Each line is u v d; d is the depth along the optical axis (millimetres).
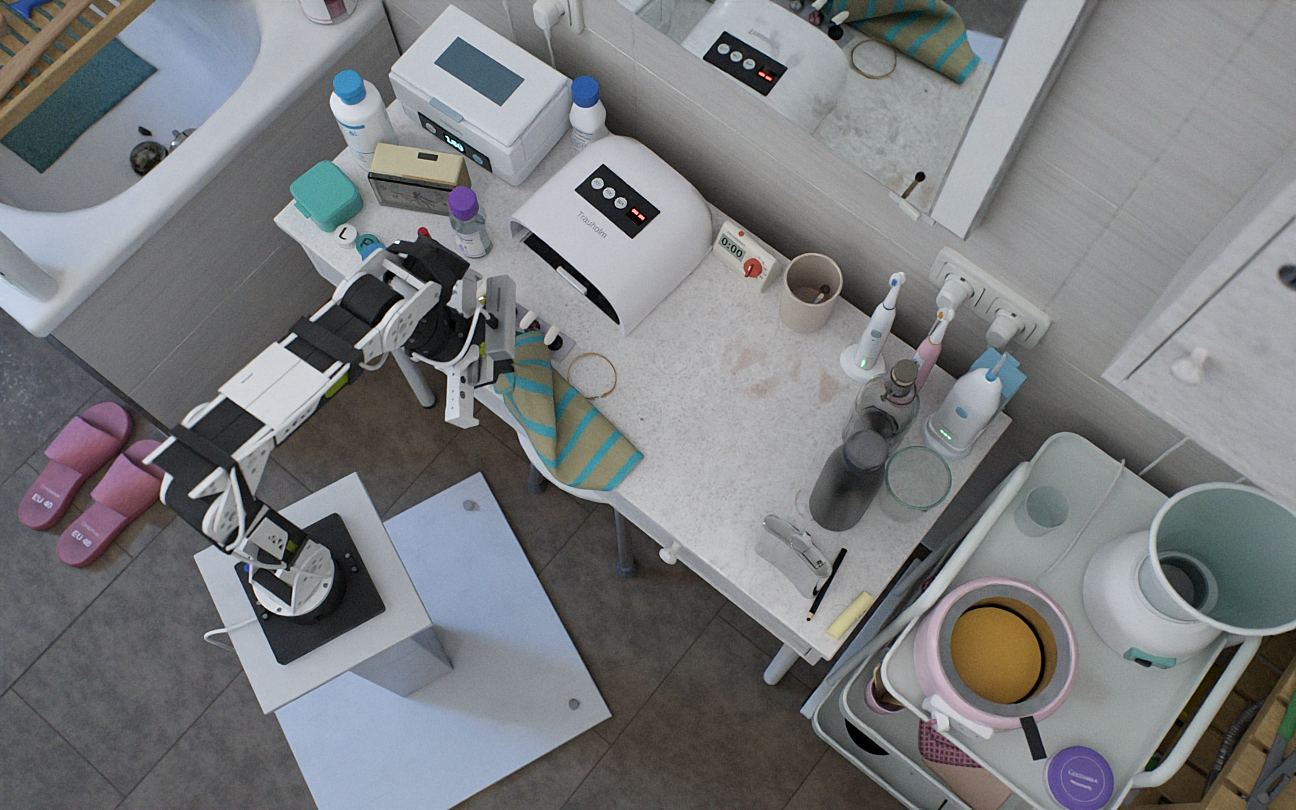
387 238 1574
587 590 2194
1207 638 1308
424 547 2205
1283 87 891
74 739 2108
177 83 2340
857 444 1240
